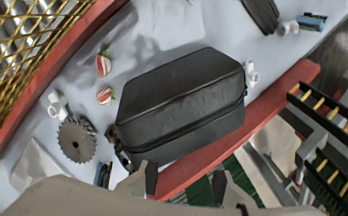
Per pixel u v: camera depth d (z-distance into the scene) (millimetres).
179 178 474
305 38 460
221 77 240
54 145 405
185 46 389
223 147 459
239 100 261
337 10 444
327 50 508
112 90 389
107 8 246
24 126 357
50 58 245
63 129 347
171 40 376
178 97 236
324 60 525
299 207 72
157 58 386
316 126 441
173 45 382
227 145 455
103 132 429
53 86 344
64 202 63
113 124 426
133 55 369
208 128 260
